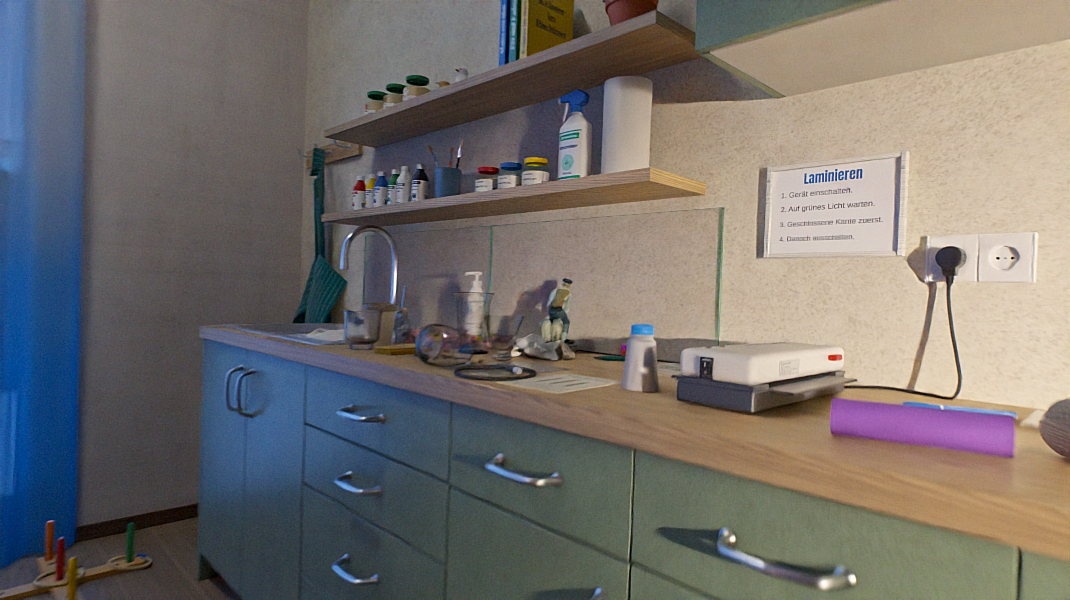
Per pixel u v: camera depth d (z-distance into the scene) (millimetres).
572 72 1545
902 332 1115
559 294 1604
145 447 2540
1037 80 983
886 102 1140
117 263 2451
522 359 1413
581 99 1522
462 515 1062
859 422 697
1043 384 971
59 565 2039
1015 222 1000
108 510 2457
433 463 1127
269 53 2834
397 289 2149
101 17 2387
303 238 2955
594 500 851
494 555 1000
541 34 1594
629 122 1379
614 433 813
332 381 1419
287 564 1582
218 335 1963
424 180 2045
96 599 1967
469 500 1049
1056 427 640
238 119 2749
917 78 1104
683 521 749
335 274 2625
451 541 1084
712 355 871
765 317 1300
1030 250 978
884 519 591
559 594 895
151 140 2518
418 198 2039
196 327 2659
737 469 687
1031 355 983
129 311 2485
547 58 1470
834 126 1206
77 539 2379
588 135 1515
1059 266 960
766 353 871
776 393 874
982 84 1035
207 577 2124
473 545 1039
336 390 1404
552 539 907
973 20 904
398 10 2371
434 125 2097
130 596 1993
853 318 1175
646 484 789
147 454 2546
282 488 1612
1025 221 991
